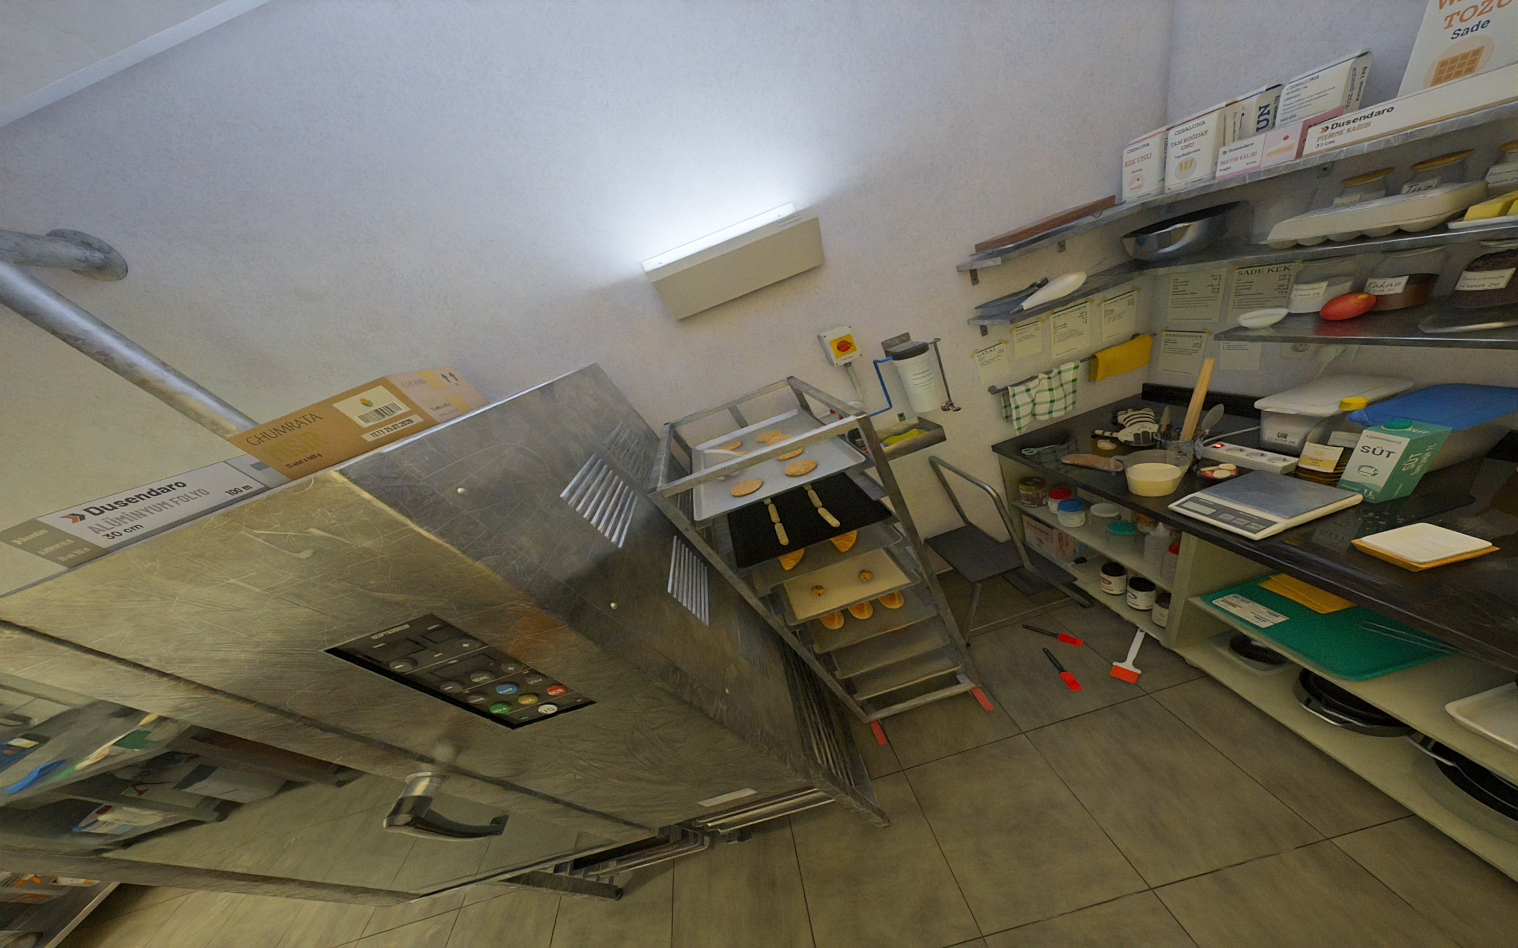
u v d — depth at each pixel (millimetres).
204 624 393
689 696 609
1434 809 921
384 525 357
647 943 1263
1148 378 1609
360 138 908
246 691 456
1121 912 1007
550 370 1249
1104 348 1507
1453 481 883
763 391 1312
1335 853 975
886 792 1397
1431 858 925
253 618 397
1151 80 1070
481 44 857
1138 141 1052
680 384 1337
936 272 1261
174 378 930
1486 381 898
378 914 1622
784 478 937
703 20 887
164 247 959
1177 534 1349
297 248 997
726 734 671
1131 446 1363
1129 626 1607
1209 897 982
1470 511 817
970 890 1127
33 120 823
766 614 1059
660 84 933
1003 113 1061
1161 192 1072
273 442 686
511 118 927
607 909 1376
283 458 703
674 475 1223
